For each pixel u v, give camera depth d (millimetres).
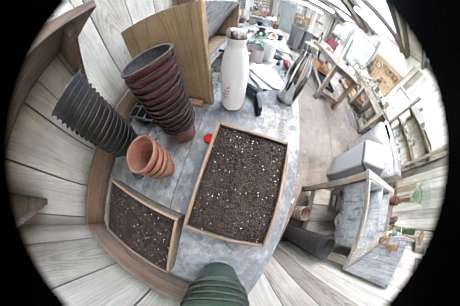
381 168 335
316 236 485
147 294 82
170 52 117
